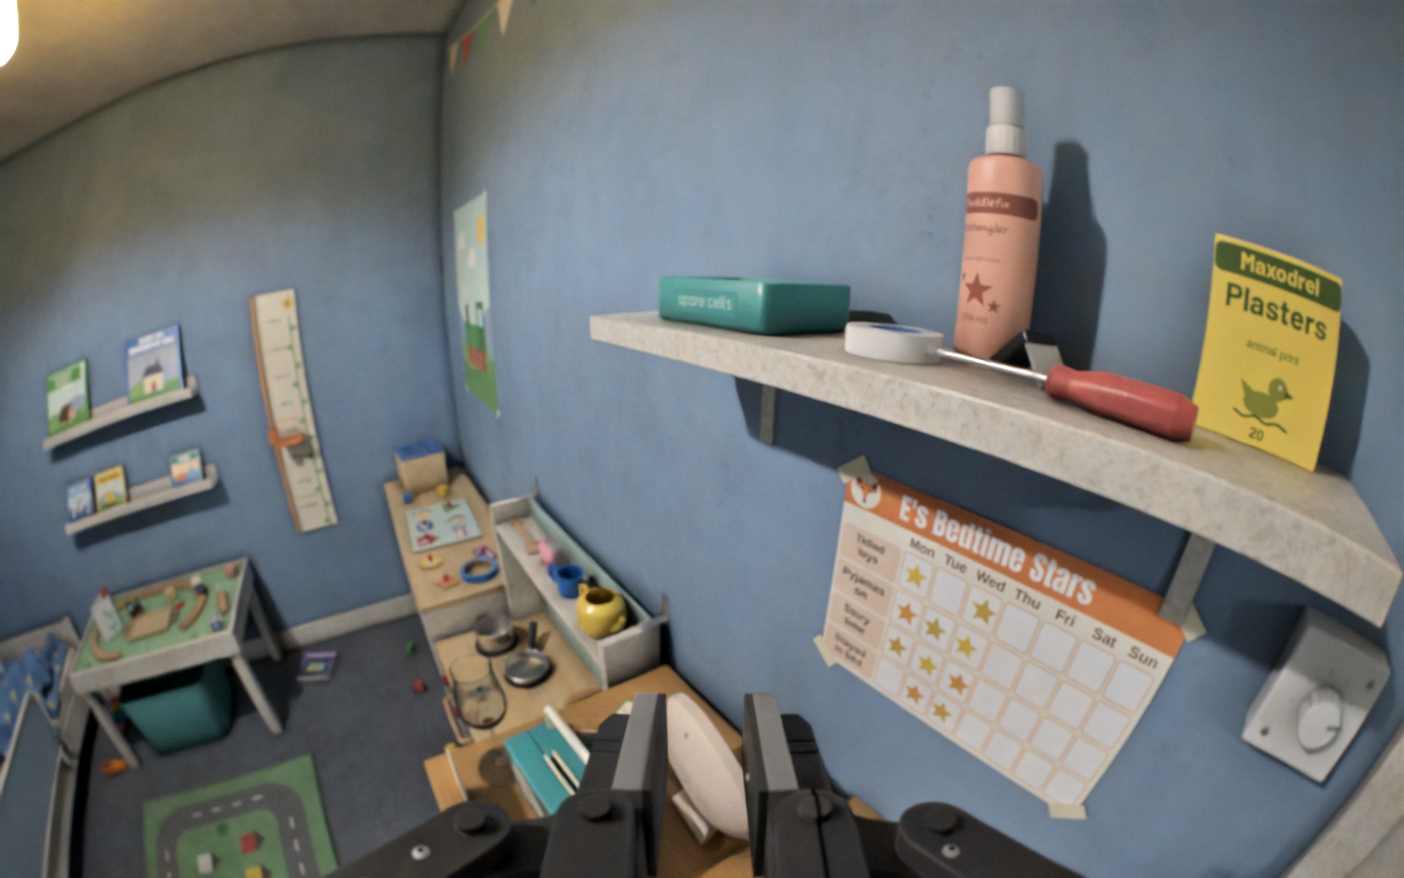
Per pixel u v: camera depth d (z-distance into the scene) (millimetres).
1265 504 110
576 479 987
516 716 998
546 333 958
